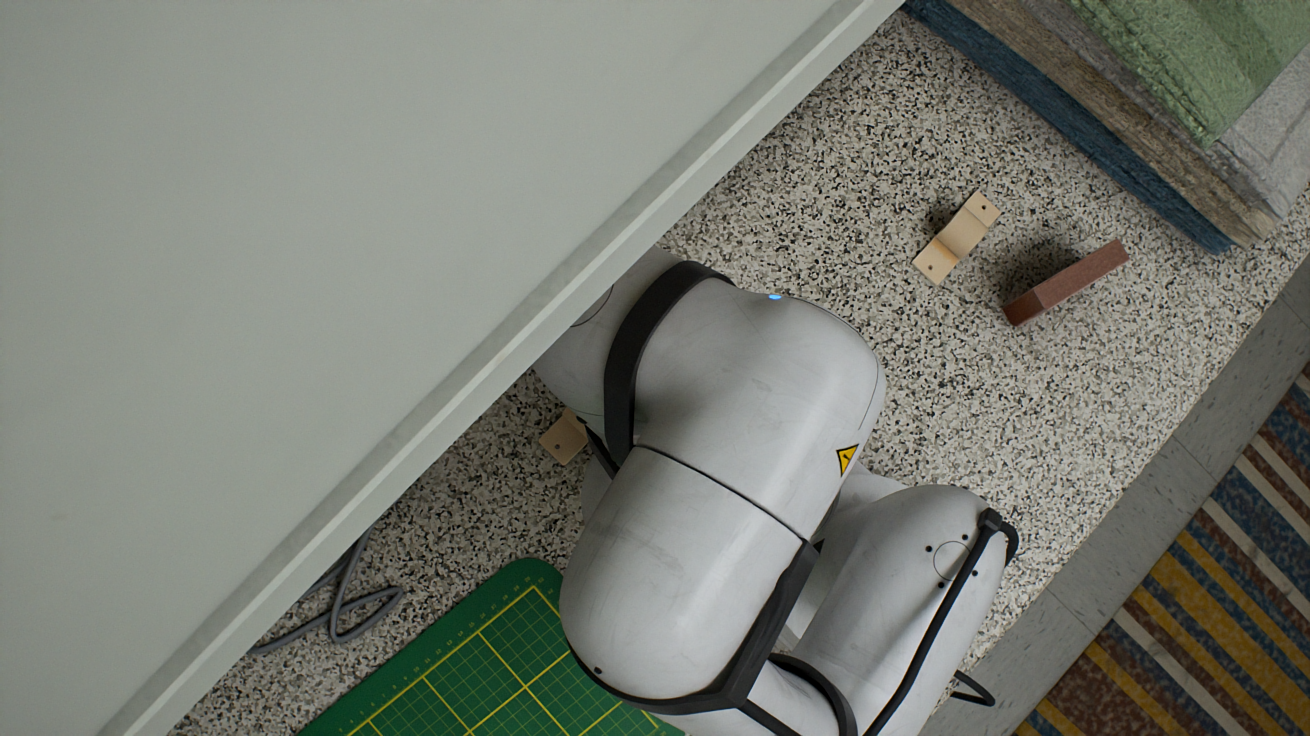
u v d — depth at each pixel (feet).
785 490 1.699
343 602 3.012
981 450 3.193
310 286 0.717
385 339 0.950
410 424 1.247
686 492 1.684
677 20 0.905
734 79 1.247
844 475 1.778
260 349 0.728
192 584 1.035
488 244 0.981
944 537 2.215
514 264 1.111
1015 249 3.287
